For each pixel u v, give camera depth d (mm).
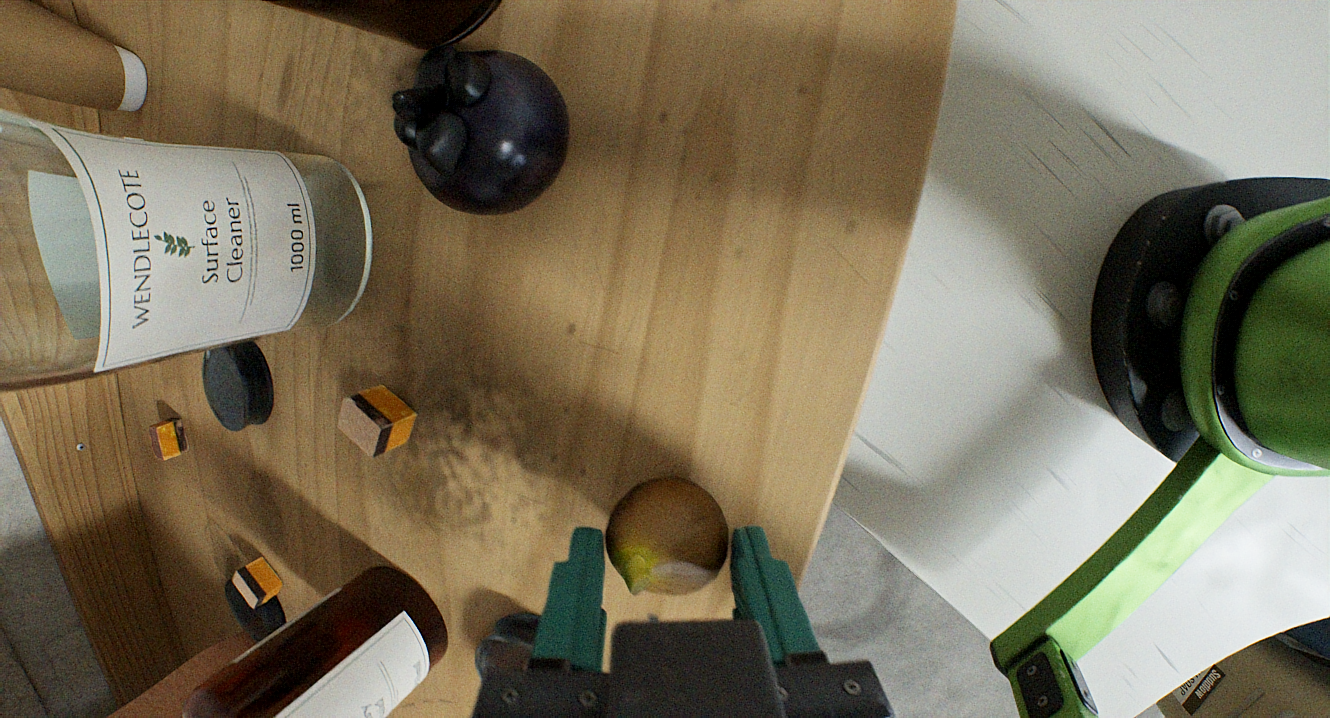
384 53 223
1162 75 220
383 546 299
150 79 283
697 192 200
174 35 266
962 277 292
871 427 329
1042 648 234
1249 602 267
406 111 150
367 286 256
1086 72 237
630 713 84
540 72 174
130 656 422
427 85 164
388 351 262
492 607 284
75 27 249
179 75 272
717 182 197
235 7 244
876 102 173
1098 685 318
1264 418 153
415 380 260
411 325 253
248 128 260
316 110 242
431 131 154
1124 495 287
